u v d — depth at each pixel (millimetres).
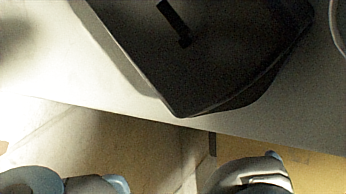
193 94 265
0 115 409
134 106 328
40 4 330
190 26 257
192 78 262
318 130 277
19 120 429
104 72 328
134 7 261
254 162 127
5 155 423
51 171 114
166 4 258
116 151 568
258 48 239
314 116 275
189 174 755
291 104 279
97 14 273
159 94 275
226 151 668
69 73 342
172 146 688
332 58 259
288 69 272
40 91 360
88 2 273
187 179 749
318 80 267
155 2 254
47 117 459
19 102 426
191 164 753
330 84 265
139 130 605
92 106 344
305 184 634
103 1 268
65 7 322
